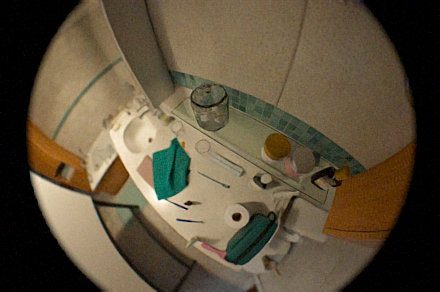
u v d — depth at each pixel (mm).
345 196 179
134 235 958
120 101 1417
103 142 1303
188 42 240
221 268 785
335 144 195
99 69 836
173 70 388
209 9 138
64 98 486
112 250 289
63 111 526
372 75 53
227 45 198
